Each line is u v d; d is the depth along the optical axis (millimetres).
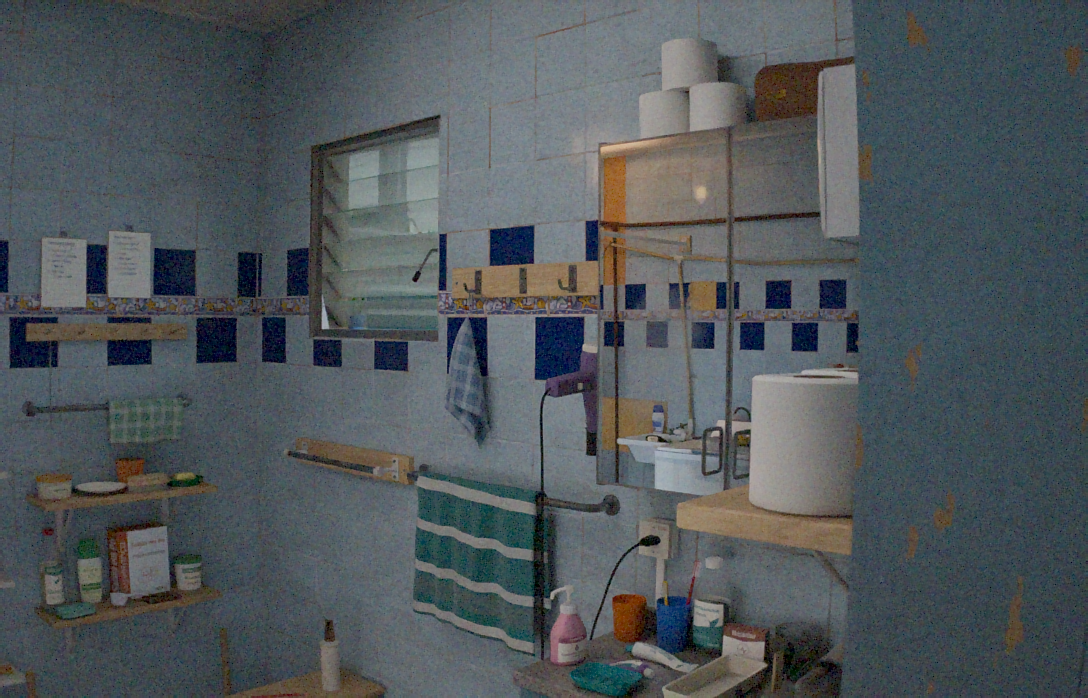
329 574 2719
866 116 527
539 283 2088
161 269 2711
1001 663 471
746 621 1753
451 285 2319
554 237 2082
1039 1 449
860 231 532
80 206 2505
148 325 2667
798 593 1676
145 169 2655
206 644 2836
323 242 2759
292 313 2824
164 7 2643
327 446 2670
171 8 2662
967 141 484
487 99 2222
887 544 522
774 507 655
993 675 474
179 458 2769
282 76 2862
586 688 1567
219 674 2868
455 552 2202
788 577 1691
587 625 2032
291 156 2822
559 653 1687
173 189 2729
